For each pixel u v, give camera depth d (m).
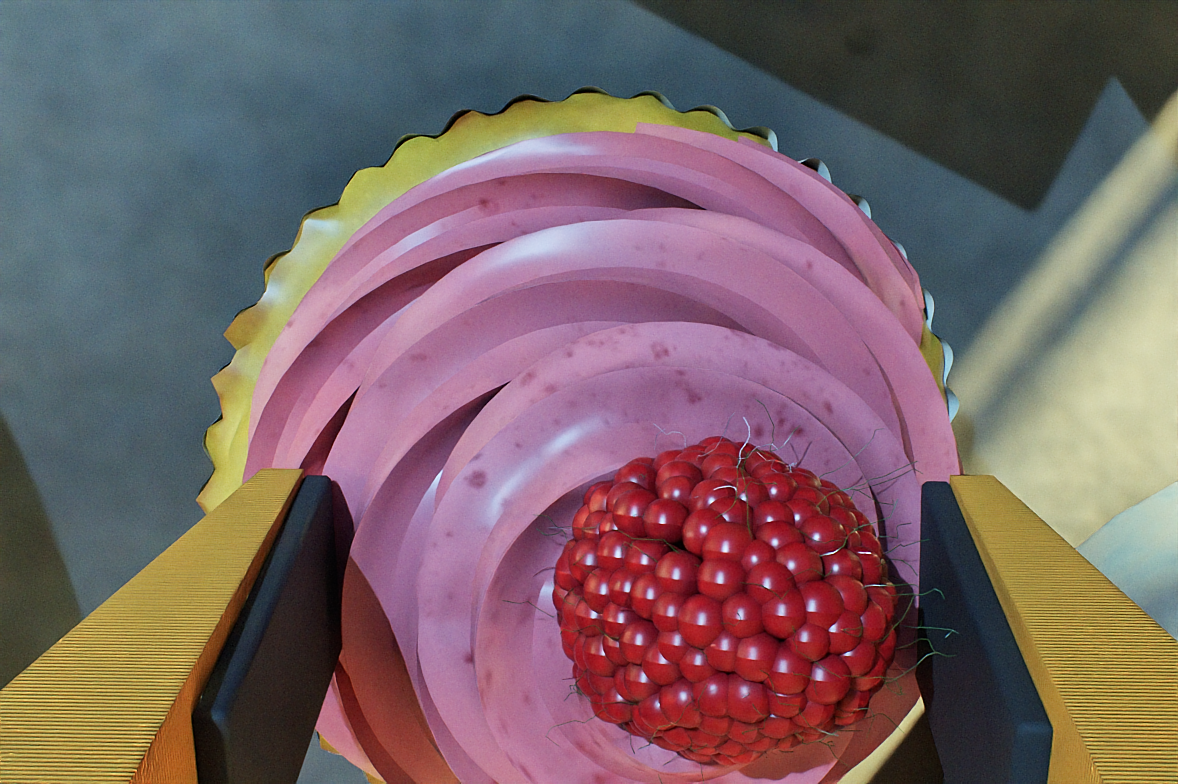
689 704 0.094
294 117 0.158
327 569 0.117
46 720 0.084
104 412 0.162
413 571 0.116
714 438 0.105
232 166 0.158
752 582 0.091
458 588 0.109
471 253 0.126
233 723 0.090
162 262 0.159
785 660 0.091
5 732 0.083
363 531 0.116
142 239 0.158
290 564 0.106
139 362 0.161
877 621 0.093
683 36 0.161
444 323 0.116
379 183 0.133
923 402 0.126
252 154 0.158
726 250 0.120
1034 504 0.178
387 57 0.158
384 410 0.118
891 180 0.168
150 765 0.082
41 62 0.153
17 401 0.160
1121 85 0.169
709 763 0.105
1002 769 0.091
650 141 0.130
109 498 0.164
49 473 0.162
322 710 0.133
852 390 0.123
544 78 0.160
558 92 0.161
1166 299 0.175
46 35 0.153
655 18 0.161
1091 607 0.096
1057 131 0.169
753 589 0.091
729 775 0.107
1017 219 0.171
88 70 0.154
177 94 0.156
